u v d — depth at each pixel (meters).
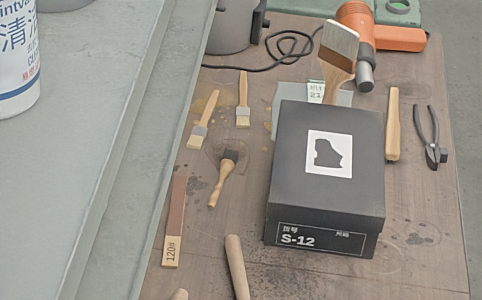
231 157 1.614
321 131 1.558
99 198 0.606
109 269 0.881
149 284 1.393
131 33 0.758
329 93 1.696
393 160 1.662
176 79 1.139
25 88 0.650
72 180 0.610
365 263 1.465
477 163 2.958
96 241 0.909
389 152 1.643
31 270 0.545
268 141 1.691
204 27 1.241
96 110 0.672
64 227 0.575
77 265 0.563
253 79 1.845
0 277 0.539
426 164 1.676
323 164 1.490
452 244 1.515
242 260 1.418
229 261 1.420
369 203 1.423
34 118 0.659
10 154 0.626
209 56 1.898
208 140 1.680
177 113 1.085
